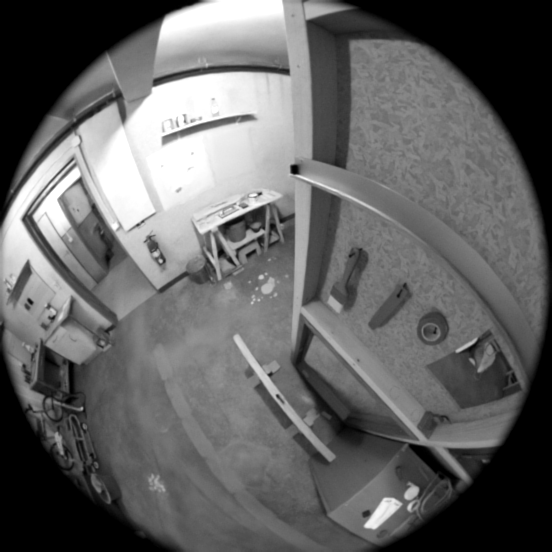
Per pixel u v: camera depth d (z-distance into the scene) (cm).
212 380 132.3
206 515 42.5
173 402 117.0
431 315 20.4
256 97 110.8
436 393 24.2
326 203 32.2
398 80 6.6
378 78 8.4
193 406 116.4
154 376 131.9
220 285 198.1
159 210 138.9
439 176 11.8
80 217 170.4
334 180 21.7
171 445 89.2
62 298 88.2
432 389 25.5
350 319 48.7
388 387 37.6
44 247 53.7
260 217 231.9
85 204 201.6
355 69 9.4
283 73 95.9
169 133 87.5
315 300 59.5
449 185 11.2
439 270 18.4
